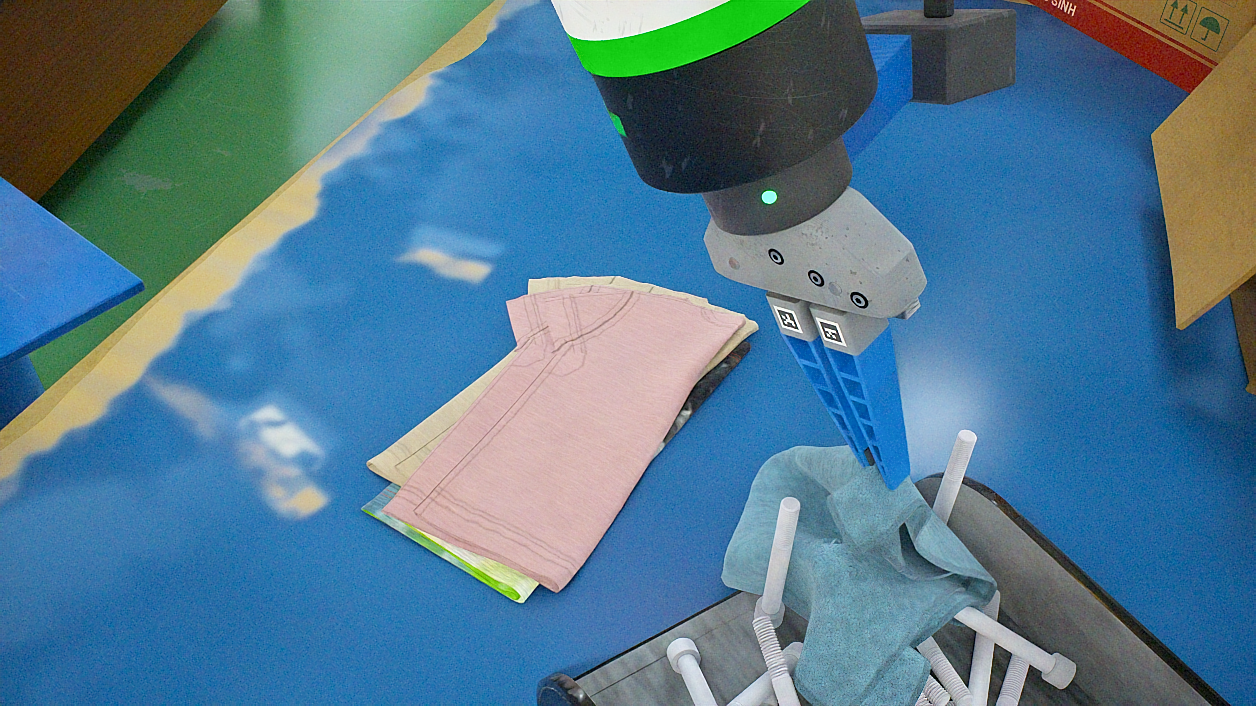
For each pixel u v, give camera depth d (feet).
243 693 1.927
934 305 2.727
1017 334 2.656
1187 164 2.831
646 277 2.781
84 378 2.477
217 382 2.477
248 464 2.305
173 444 2.341
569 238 2.890
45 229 3.380
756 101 1.245
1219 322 2.705
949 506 2.036
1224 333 2.676
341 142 3.195
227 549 2.147
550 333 2.559
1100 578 2.145
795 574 1.941
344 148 3.173
